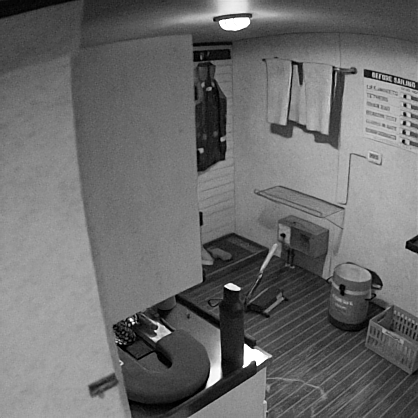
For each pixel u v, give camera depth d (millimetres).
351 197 3040
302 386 2666
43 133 591
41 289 723
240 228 4045
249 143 3494
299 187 3344
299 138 3117
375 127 2605
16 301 701
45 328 762
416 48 2008
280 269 3692
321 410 2517
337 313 3021
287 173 3364
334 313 3044
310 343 2966
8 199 610
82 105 734
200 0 1078
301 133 3081
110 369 902
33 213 650
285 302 3328
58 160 632
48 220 673
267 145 3370
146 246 999
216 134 3360
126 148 848
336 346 2938
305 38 2575
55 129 601
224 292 1390
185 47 799
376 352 2873
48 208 663
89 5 781
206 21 1797
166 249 1041
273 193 3567
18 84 513
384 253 3049
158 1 990
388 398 2568
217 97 3221
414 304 3039
